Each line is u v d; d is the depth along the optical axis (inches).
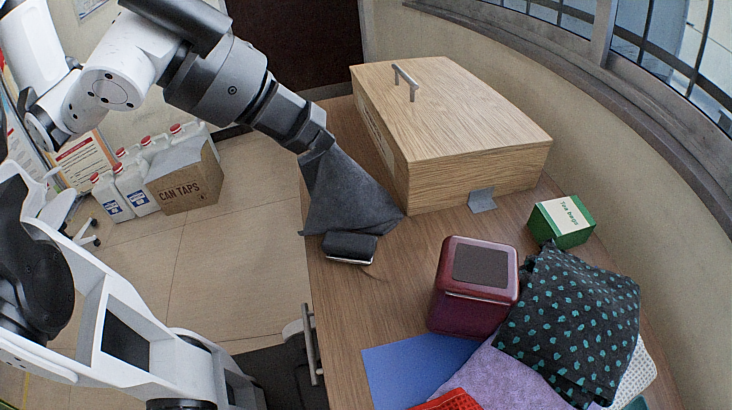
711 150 8.37
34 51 6.08
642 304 14.66
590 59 16.99
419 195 17.41
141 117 73.91
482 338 12.06
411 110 19.13
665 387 7.84
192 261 56.24
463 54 34.79
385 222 17.73
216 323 46.32
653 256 13.52
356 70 25.68
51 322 6.67
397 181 19.10
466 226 17.66
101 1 41.52
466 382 11.10
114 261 58.42
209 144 66.73
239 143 85.96
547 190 18.99
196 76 7.64
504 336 10.53
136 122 74.41
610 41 14.45
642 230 14.51
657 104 12.37
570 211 14.97
